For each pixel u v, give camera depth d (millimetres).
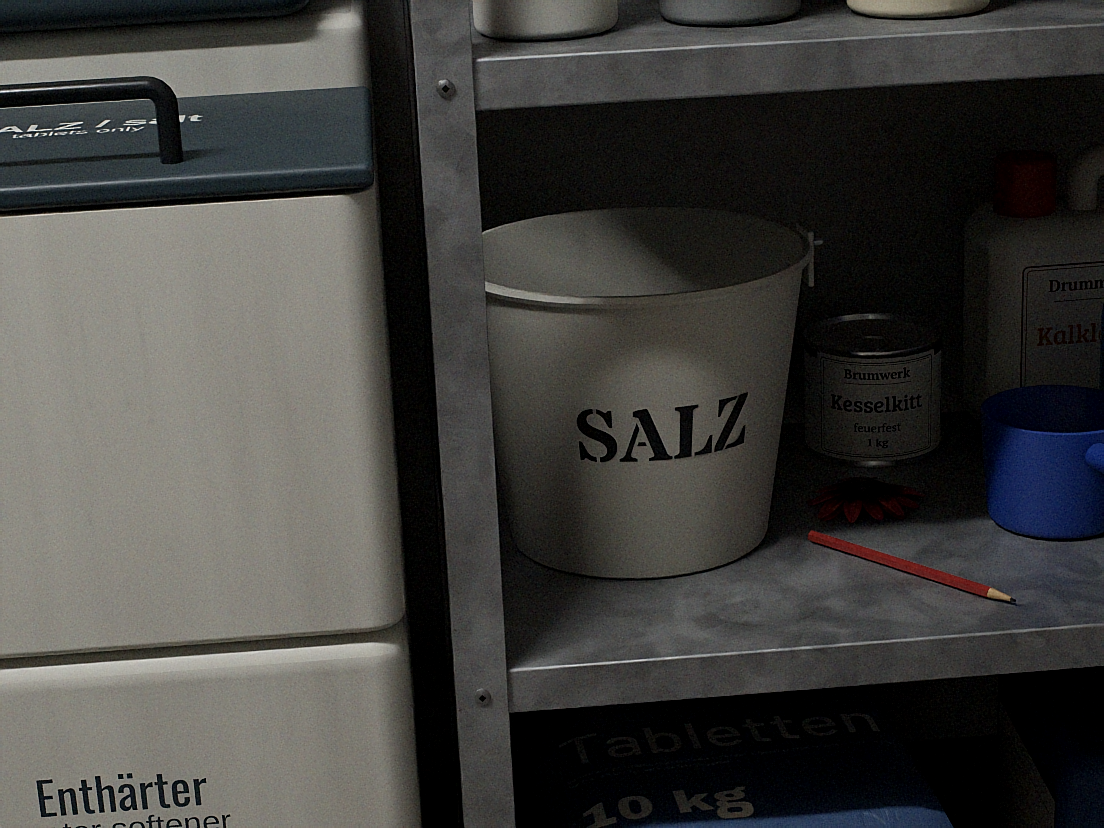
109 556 1212
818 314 1728
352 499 1213
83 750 1247
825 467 1581
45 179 1151
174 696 1241
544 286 1515
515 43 1217
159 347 1178
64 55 1353
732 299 1335
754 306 1349
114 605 1221
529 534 1429
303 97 1337
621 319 1323
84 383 1180
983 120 1690
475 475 1246
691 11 1237
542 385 1361
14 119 1315
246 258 1166
